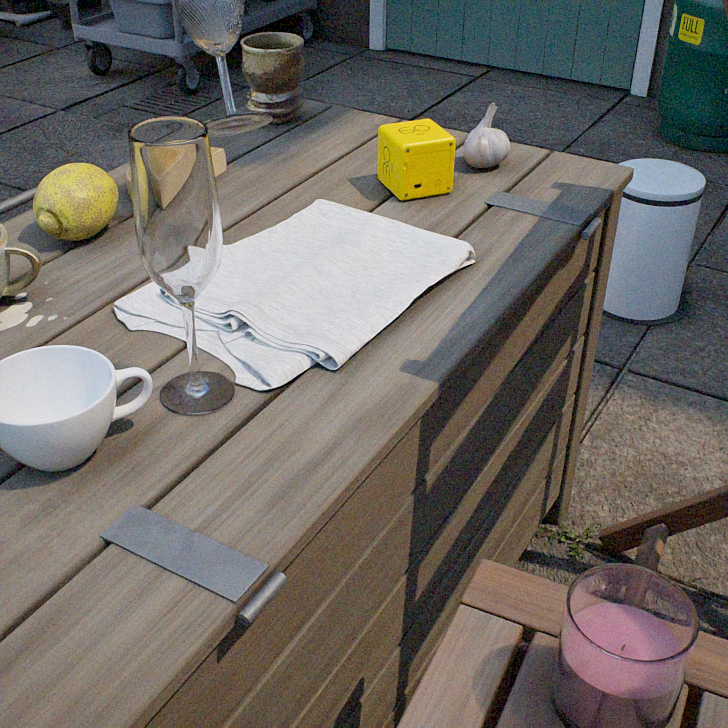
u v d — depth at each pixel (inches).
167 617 22.33
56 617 22.32
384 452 27.96
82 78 122.67
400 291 33.72
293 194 42.03
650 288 71.93
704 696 25.28
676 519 50.00
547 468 49.42
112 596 22.86
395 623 35.07
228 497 25.76
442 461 34.35
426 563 36.21
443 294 34.84
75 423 24.88
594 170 44.40
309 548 26.49
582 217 40.05
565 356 45.72
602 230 44.83
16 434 24.63
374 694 35.37
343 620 30.38
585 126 109.19
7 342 32.05
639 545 52.00
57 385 27.82
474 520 40.26
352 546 29.21
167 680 20.95
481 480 39.41
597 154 102.23
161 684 20.83
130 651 21.52
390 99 116.52
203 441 27.74
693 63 98.41
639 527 51.37
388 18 131.00
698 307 75.84
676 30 99.44
